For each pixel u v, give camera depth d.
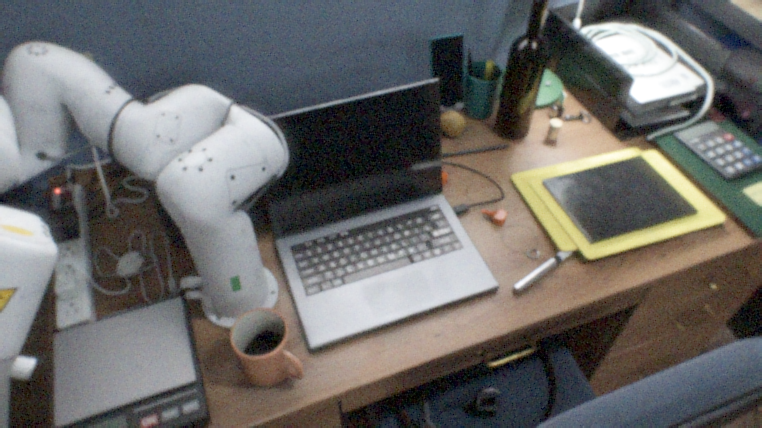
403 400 1.137
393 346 0.894
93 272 0.986
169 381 0.811
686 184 1.108
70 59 0.801
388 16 1.205
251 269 0.854
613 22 1.389
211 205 0.714
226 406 0.830
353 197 1.020
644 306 1.102
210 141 0.740
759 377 0.594
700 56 1.258
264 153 0.757
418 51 1.300
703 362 0.600
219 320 0.924
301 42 1.173
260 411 0.825
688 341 1.400
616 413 0.560
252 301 0.900
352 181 1.002
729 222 1.064
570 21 1.357
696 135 1.182
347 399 0.903
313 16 1.141
